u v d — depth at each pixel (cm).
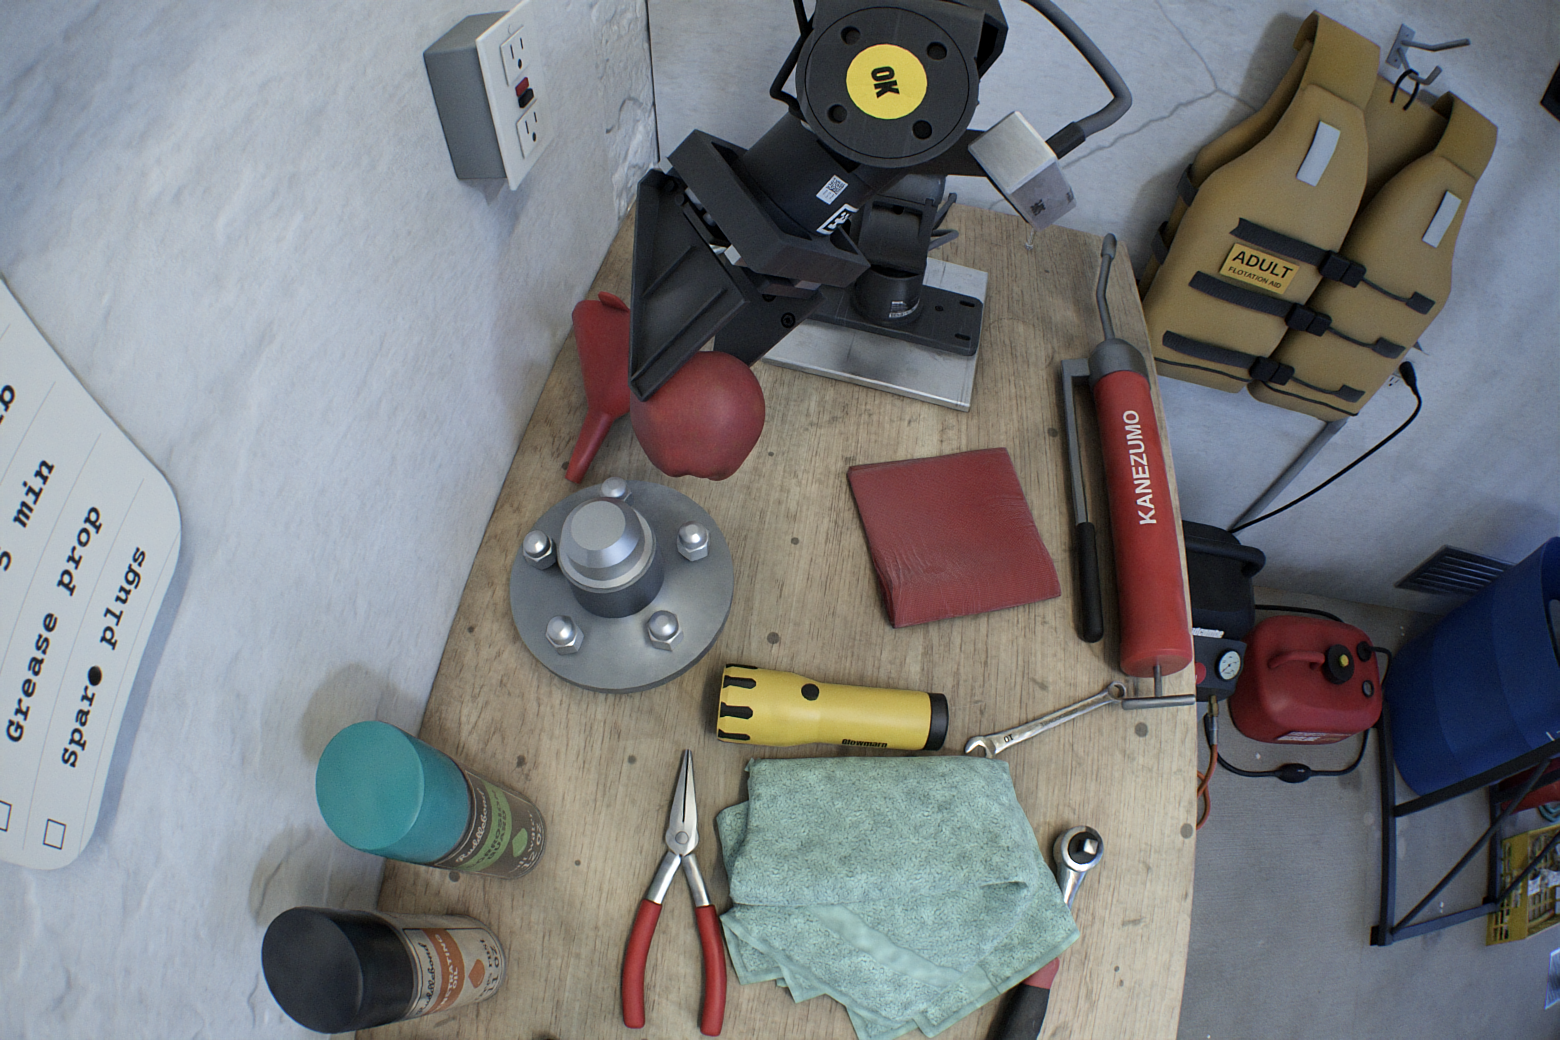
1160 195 76.2
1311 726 120.2
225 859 26.3
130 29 13.2
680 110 79.1
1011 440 63.0
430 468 47.0
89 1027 13.4
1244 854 120.1
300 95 24.8
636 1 64.4
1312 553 135.7
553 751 48.4
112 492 18.3
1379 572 136.4
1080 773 48.4
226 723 27.4
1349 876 114.6
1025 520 57.7
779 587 55.4
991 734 49.6
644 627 48.1
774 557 56.6
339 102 27.8
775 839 42.4
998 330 69.8
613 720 49.8
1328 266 64.8
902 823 41.8
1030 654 53.1
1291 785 127.1
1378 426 98.0
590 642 47.5
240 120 21.5
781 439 62.1
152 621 20.9
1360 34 44.1
